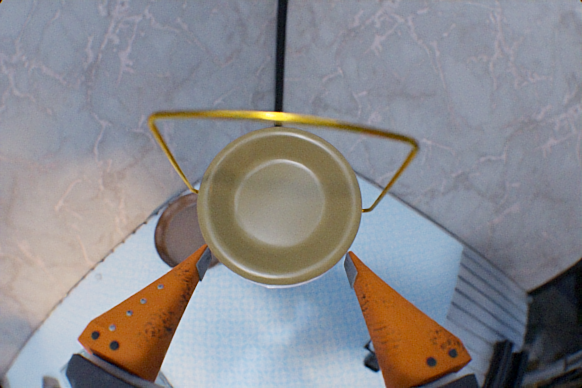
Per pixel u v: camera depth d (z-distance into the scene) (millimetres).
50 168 183
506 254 345
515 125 219
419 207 502
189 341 280
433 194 450
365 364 259
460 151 342
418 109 362
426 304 340
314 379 256
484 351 241
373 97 417
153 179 404
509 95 201
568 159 138
